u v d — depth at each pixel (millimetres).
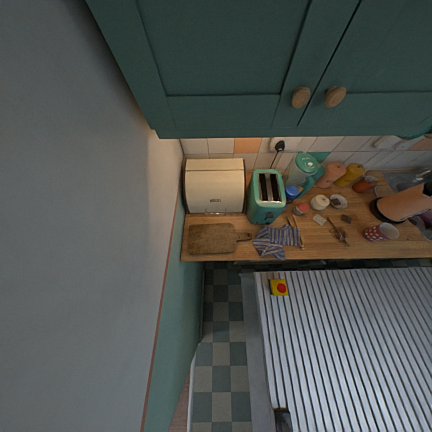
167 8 190
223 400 1076
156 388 427
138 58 229
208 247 682
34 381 153
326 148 754
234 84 269
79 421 200
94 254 228
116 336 271
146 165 390
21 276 145
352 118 325
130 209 319
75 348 196
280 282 610
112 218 266
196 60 238
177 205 656
